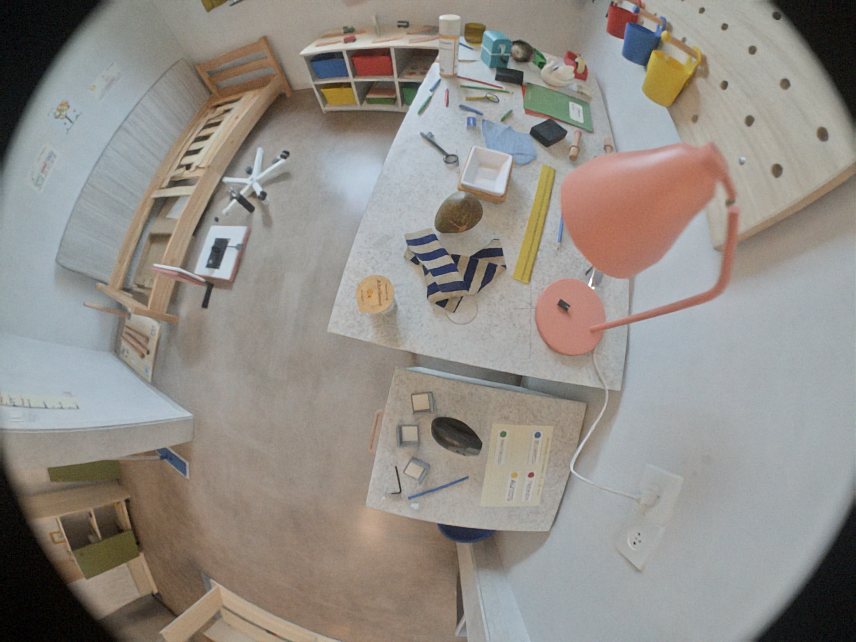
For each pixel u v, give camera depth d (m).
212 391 1.109
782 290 0.137
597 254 0.207
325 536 0.974
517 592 0.488
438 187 0.526
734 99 0.133
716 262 0.262
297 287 1.214
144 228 1.238
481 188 0.471
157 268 0.865
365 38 0.958
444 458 0.541
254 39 0.974
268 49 1.037
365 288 0.415
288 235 1.270
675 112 0.279
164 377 1.114
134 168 0.943
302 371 1.138
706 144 0.097
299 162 1.370
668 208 0.141
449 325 0.471
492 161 0.507
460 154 0.544
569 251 0.498
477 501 0.519
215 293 1.213
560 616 0.286
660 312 0.268
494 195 0.481
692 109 0.232
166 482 0.970
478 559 0.679
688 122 0.252
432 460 0.540
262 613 0.770
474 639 0.358
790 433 0.089
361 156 1.364
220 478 1.012
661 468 0.285
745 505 0.110
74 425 0.307
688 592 0.102
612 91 0.571
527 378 1.069
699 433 0.237
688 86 0.221
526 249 0.495
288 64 1.284
